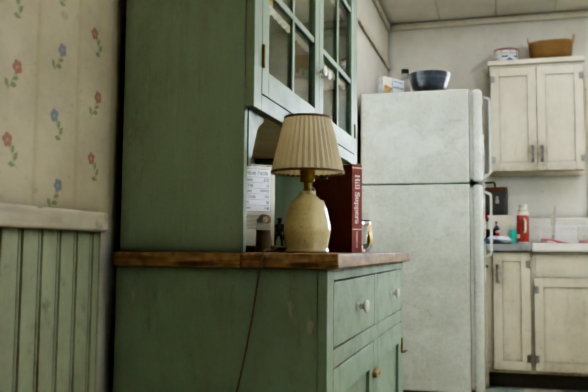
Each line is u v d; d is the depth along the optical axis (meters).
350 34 2.534
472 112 4.047
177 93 1.557
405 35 5.571
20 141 1.282
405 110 4.140
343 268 1.469
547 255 4.613
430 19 5.475
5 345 1.222
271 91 1.626
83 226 1.429
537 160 5.226
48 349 1.337
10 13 1.262
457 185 4.028
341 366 1.537
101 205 1.538
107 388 1.553
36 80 1.330
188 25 1.564
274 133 1.865
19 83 1.282
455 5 5.156
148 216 1.551
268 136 1.916
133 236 1.557
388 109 4.167
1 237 1.218
